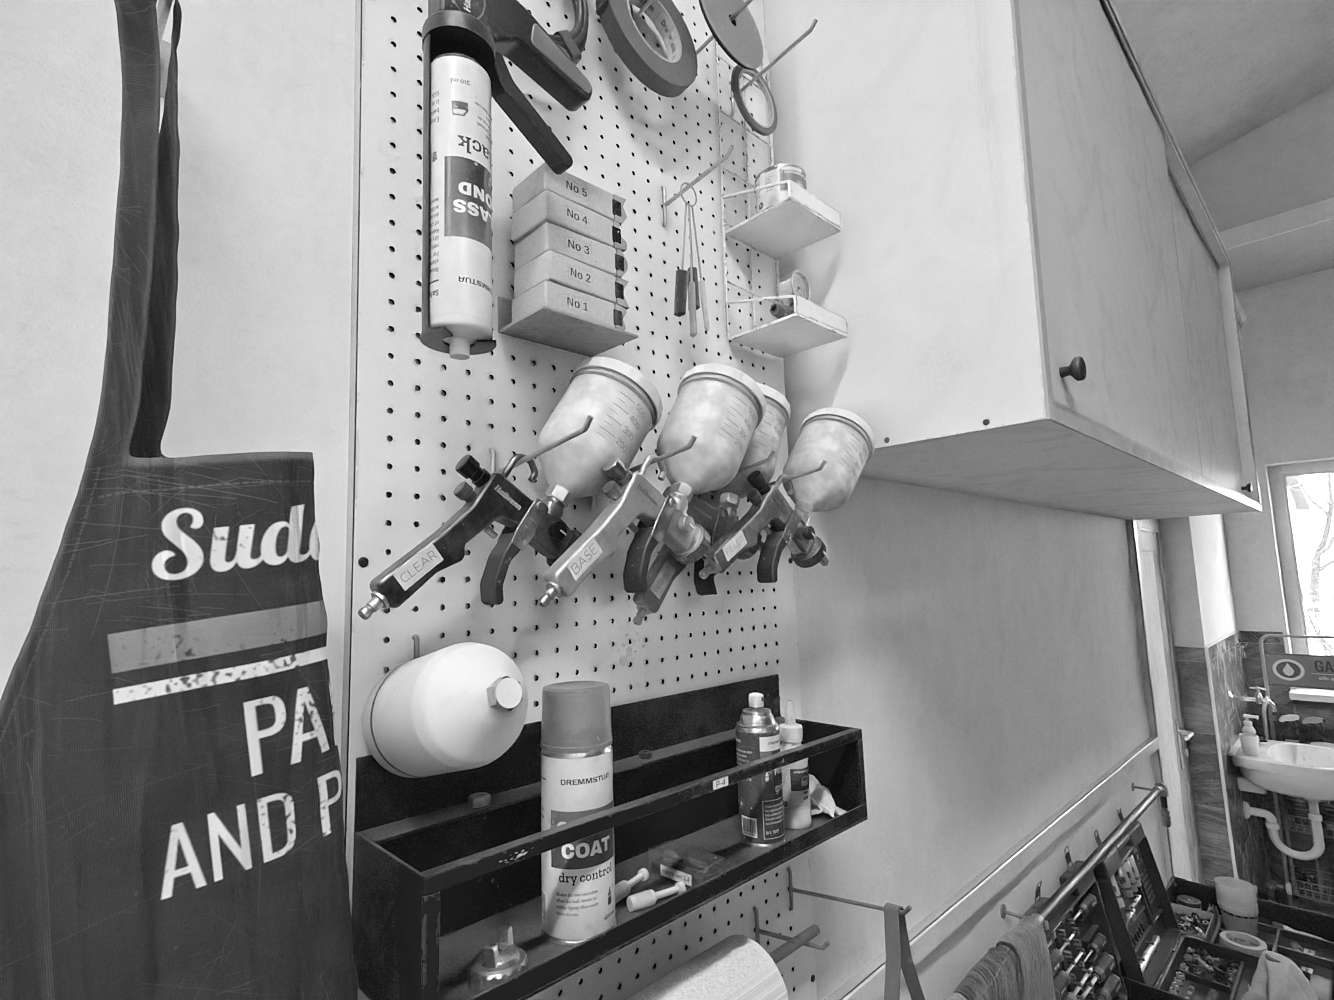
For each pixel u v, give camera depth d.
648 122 0.872
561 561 0.581
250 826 0.418
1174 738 3.297
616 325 0.694
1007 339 0.818
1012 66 0.834
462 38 0.538
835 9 1.025
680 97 0.922
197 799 0.405
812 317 0.880
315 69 0.605
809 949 0.932
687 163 0.919
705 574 0.713
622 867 0.707
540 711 0.673
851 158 0.989
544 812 0.583
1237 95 3.366
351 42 0.631
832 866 1.026
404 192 0.628
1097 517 2.259
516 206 0.687
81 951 0.370
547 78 0.616
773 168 0.932
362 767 0.548
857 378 0.961
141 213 0.440
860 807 0.824
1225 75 3.220
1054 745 1.750
